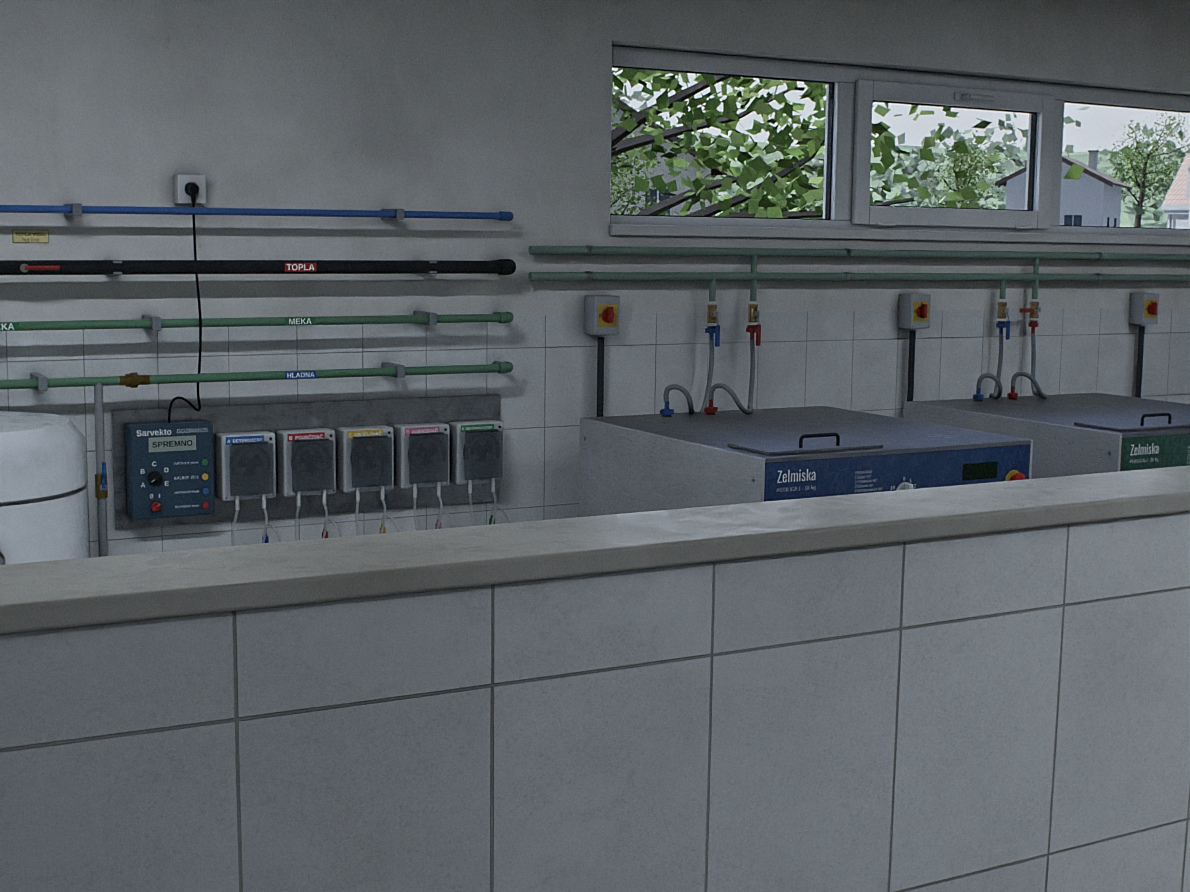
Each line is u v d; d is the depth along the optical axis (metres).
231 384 4.408
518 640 1.206
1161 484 1.586
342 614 1.133
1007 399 5.462
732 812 1.325
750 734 1.324
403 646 1.160
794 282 5.289
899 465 4.120
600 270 4.928
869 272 5.436
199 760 1.095
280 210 4.292
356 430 4.516
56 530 3.660
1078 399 5.497
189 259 4.307
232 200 4.343
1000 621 1.447
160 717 1.078
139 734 1.072
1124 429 4.560
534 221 4.797
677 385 4.769
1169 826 1.601
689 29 4.973
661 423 4.616
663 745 1.283
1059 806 1.517
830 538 1.329
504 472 4.855
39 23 4.040
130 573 1.112
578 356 4.928
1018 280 5.698
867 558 1.361
